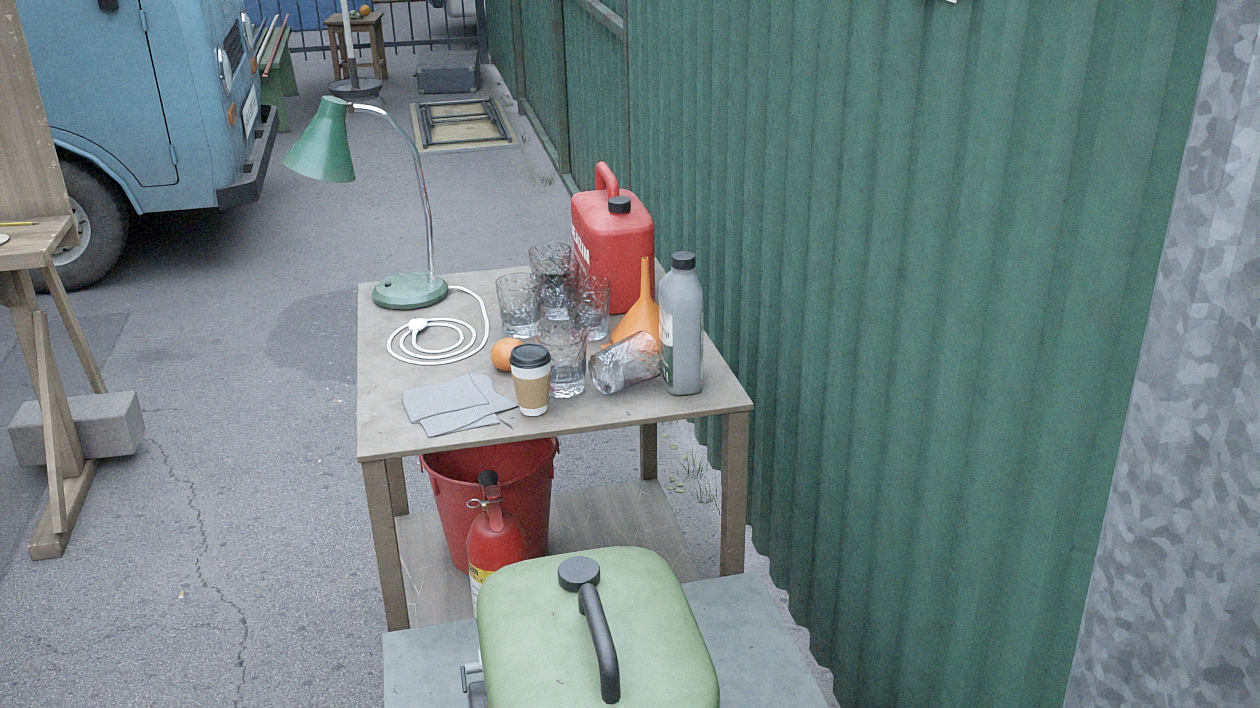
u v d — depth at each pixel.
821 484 2.019
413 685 1.594
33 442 2.895
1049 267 1.235
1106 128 1.082
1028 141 1.219
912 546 1.697
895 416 1.659
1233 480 0.964
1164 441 1.053
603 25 3.827
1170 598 1.096
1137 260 1.087
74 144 3.855
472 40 7.705
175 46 3.790
